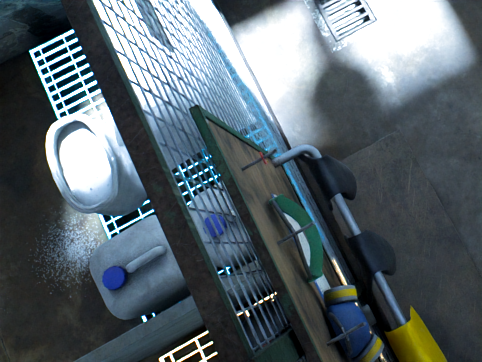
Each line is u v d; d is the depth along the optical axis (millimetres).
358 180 2529
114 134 2671
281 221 1401
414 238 2473
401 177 2531
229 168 1137
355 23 3252
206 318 838
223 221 2316
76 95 3017
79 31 936
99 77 918
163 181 882
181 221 869
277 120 2897
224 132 1291
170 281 2306
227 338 832
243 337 847
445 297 2420
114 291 2295
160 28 1529
